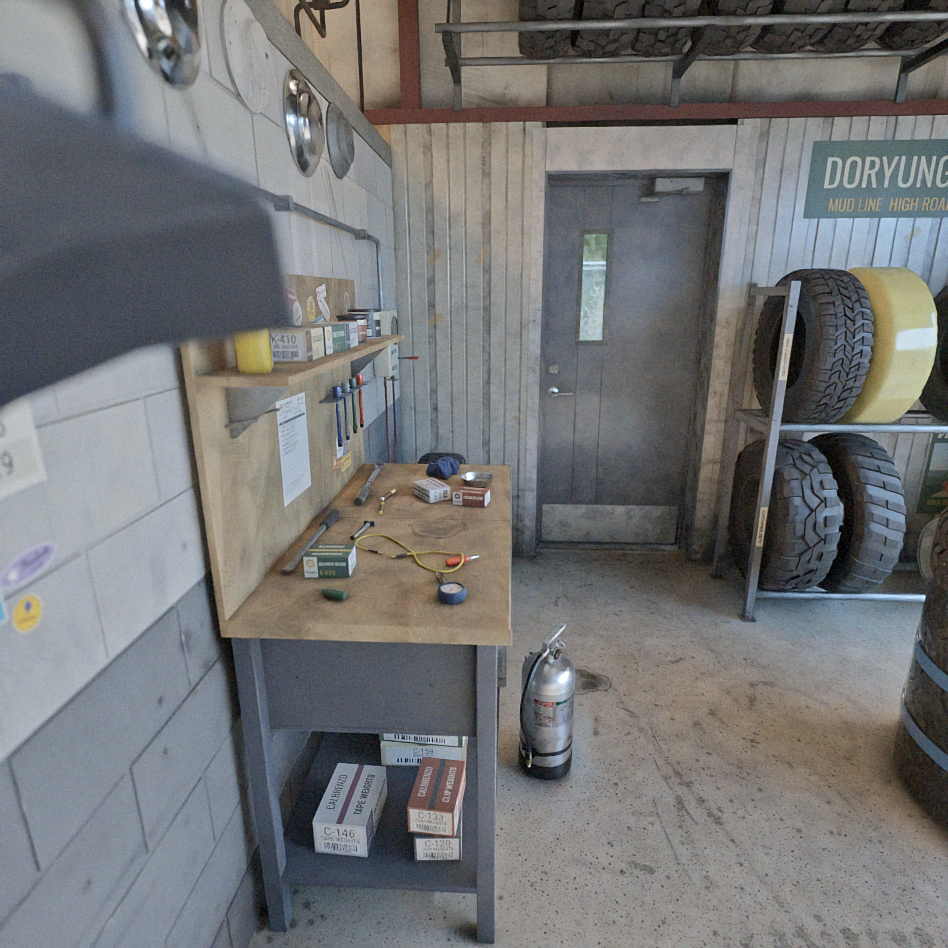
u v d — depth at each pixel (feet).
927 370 8.135
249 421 4.043
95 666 2.997
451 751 5.898
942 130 9.571
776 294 8.753
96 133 0.580
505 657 4.673
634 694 7.928
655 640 9.165
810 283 8.459
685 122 10.254
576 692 7.970
